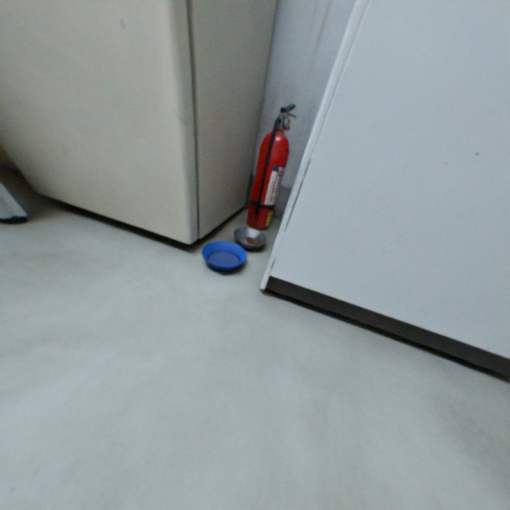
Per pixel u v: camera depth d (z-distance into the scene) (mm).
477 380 428
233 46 439
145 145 390
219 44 389
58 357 278
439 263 305
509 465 315
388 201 270
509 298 313
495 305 325
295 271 392
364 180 262
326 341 407
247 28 479
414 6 184
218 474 220
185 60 316
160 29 287
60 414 235
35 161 495
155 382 274
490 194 242
